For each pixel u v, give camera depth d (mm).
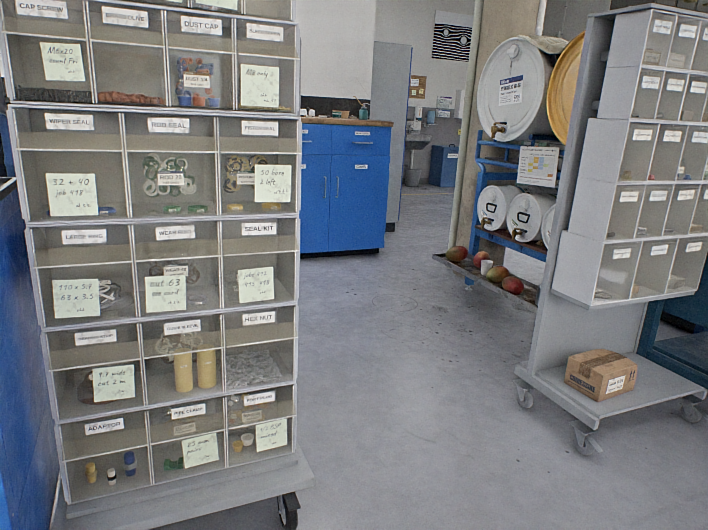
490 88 3111
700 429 2087
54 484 1397
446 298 3415
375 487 1671
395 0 7727
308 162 3850
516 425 2048
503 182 3591
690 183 1845
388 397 2199
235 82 1158
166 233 1166
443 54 8278
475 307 3282
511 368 2510
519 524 1550
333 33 4275
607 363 1963
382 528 1508
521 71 2857
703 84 1714
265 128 1186
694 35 1631
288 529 1431
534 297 2785
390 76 4707
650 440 1997
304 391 2211
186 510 1296
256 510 1550
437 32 8123
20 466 1058
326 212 4032
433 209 6543
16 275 1156
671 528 1566
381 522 1530
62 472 1240
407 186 8428
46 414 1360
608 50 1771
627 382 1973
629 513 1617
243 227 1235
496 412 2130
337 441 1891
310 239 4046
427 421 2043
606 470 1811
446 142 8828
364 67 4470
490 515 1579
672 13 1570
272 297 1321
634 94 1606
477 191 3379
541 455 1873
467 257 3492
